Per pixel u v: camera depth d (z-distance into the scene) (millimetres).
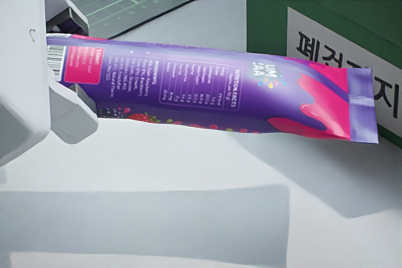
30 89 412
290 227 534
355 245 523
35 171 573
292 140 588
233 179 564
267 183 560
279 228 534
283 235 530
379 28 546
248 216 541
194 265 515
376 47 561
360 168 568
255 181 562
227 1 704
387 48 555
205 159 577
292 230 532
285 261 515
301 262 515
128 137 594
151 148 586
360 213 540
